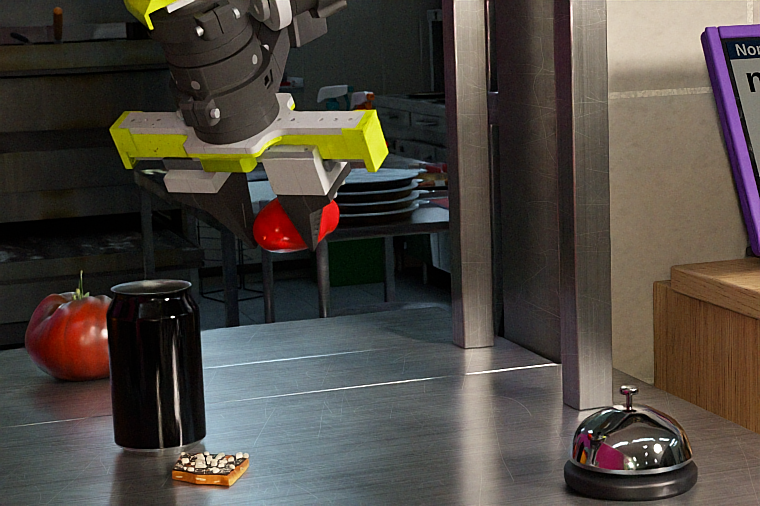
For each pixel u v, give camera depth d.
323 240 3.205
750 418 1.230
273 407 1.254
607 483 0.991
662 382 1.364
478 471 1.065
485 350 1.426
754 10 1.383
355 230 3.224
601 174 1.186
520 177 1.417
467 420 1.193
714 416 1.177
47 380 1.377
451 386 1.299
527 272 1.420
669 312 1.341
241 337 1.522
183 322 1.115
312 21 1.053
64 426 1.222
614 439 0.994
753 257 1.416
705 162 1.388
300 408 1.248
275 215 1.050
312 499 1.019
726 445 1.102
